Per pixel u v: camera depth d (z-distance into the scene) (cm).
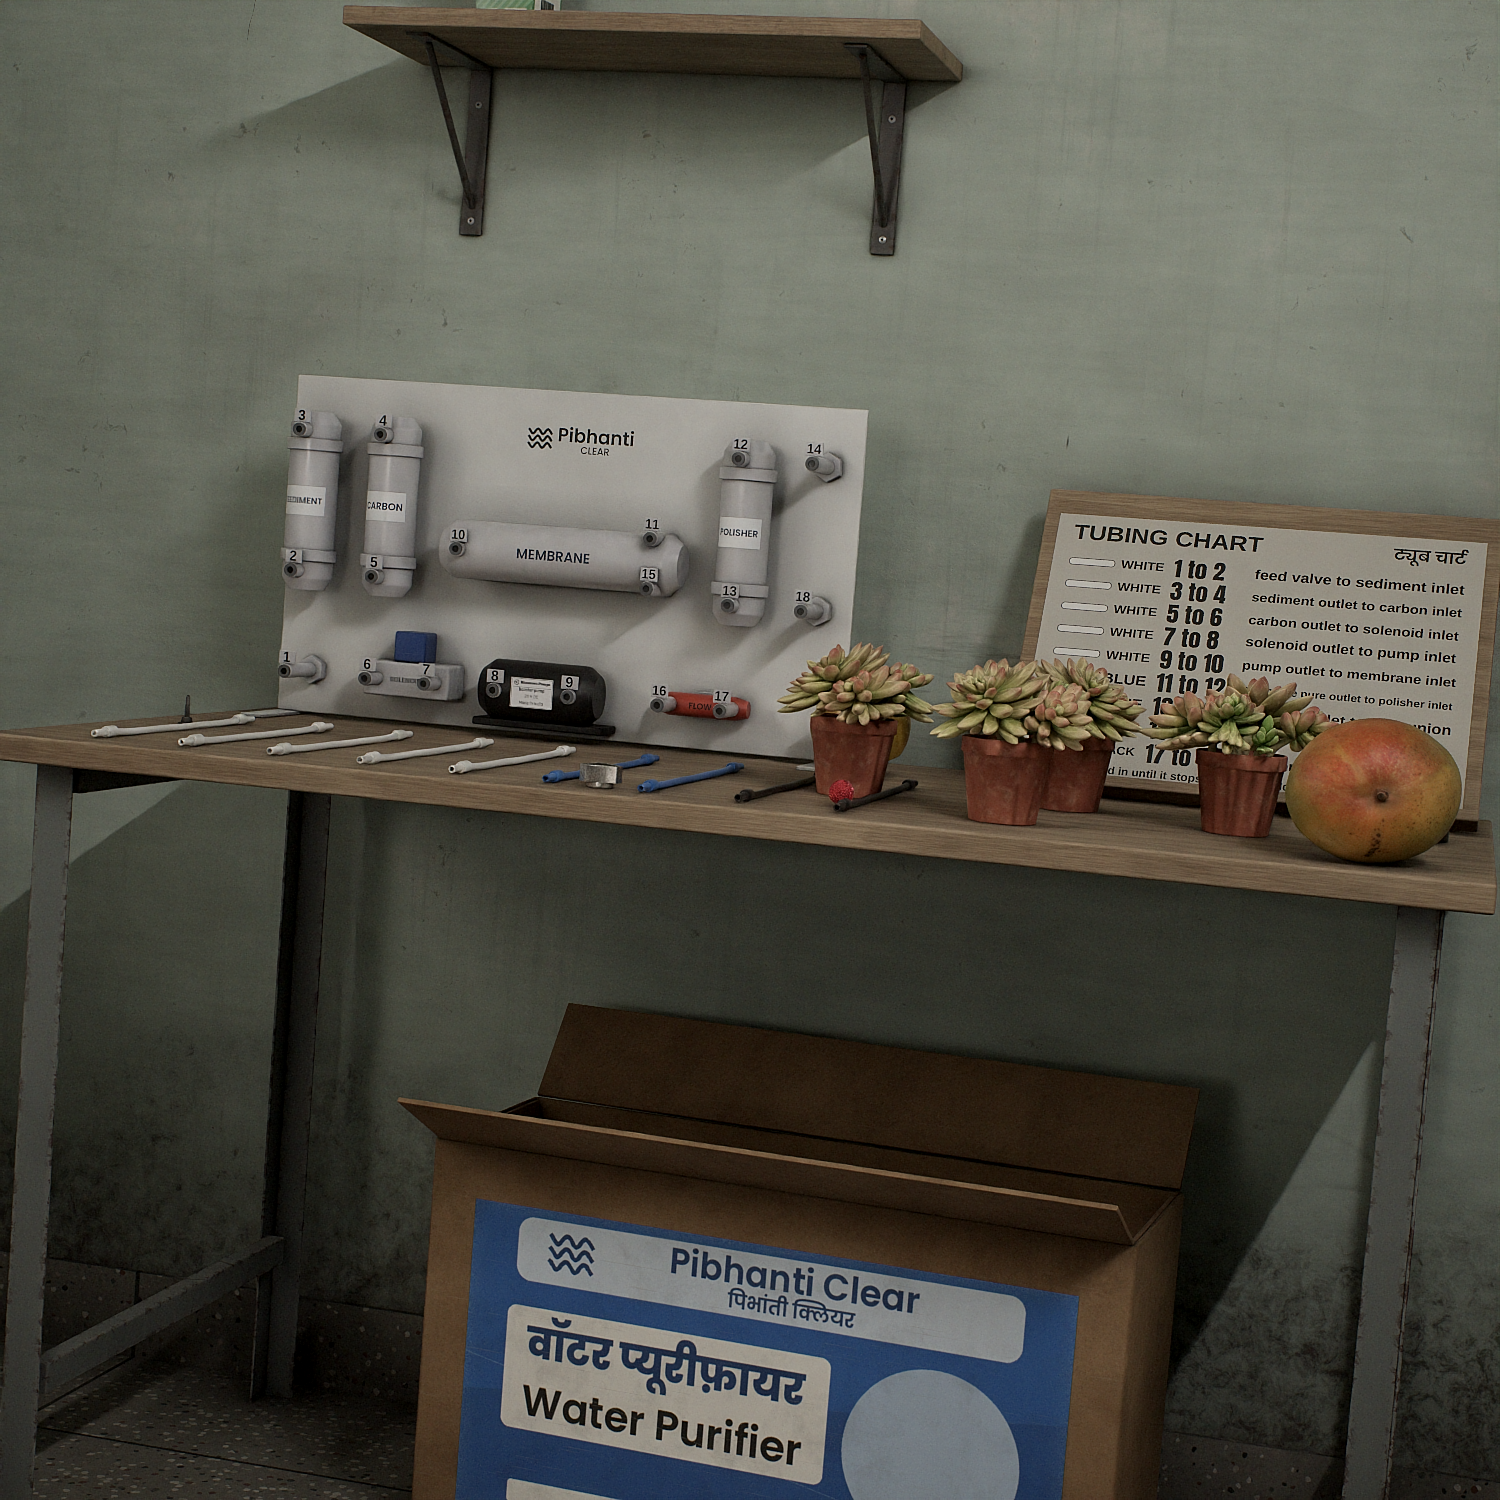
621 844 295.1
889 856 287.6
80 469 309.4
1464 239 269.1
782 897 290.8
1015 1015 285.0
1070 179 278.8
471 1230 258.0
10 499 311.8
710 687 276.9
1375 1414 214.9
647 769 253.1
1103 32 277.0
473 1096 301.1
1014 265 280.7
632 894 295.1
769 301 287.6
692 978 293.9
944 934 286.5
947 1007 286.8
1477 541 264.6
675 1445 252.2
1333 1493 278.3
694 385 290.2
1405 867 215.0
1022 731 221.8
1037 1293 240.3
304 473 280.7
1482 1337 274.5
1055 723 221.5
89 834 311.6
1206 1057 280.1
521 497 281.0
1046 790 242.3
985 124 280.7
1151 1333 249.1
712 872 292.7
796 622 274.2
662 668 278.1
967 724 222.2
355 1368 305.7
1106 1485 239.1
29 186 309.0
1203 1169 280.7
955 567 284.0
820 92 285.0
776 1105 274.1
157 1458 280.2
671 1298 251.6
